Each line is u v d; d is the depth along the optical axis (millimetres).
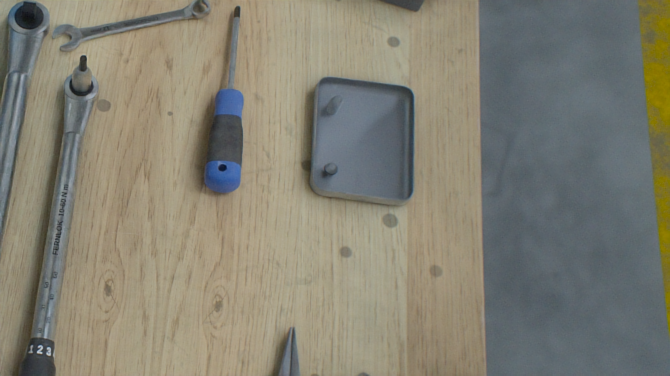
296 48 1076
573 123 2061
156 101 1050
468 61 1071
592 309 1911
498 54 2122
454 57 1073
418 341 953
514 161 2027
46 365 910
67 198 982
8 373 937
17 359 942
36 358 913
